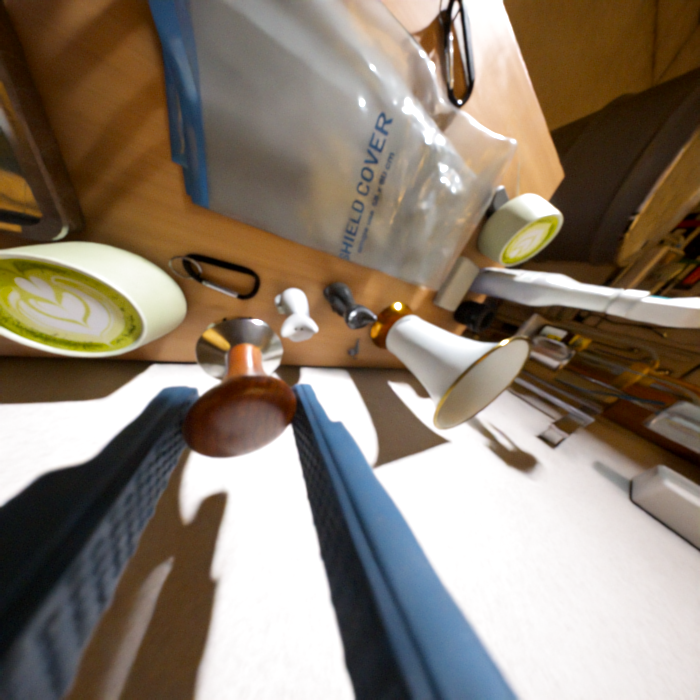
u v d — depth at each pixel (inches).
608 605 5.79
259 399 2.65
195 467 5.56
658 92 21.79
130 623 3.24
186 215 6.43
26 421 5.26
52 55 4.23
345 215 8.47
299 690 3.19
